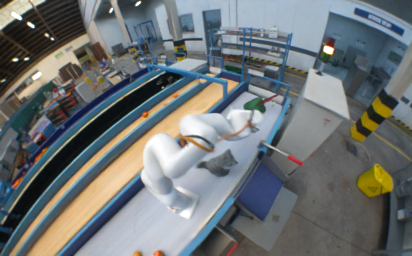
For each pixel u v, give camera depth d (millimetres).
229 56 3097
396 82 656
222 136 486
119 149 884
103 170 826
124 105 1391
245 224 980
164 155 327
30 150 1726
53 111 1979
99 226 610
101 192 701
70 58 13581
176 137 970
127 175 786
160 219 679
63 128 1511
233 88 1337
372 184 900
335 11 1532
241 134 509
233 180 811
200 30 4794
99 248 512
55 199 632
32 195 629
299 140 738
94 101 1846
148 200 769
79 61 15853
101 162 786
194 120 363
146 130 1031
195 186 815
